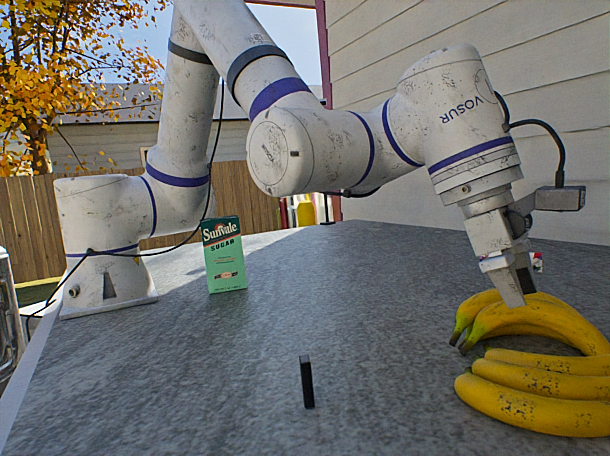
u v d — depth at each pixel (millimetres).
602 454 361
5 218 5726
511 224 478
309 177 465
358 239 1589
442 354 577
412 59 1838
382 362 570
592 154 1232
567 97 1274
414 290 881
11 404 555
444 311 741
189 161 1013
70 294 933
